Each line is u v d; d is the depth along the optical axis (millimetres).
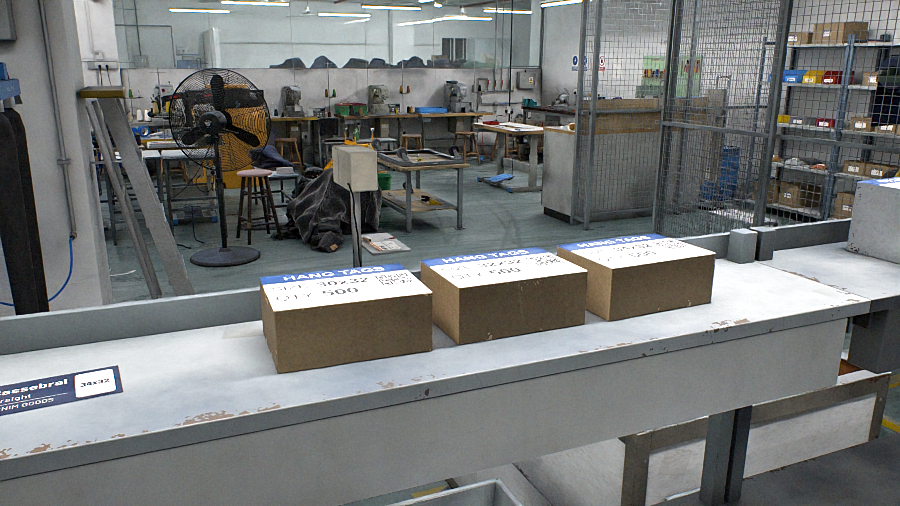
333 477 694
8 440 595
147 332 820
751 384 902
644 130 7008
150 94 9742
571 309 845
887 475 1341
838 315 936
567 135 6827
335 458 689
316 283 787
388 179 7646
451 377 719
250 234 6113
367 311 739
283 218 7143
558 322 843
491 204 7873
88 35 9146
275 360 728
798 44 6806
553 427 789
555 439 795
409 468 726
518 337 820
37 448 583
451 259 884
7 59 2375
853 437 1680
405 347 767
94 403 660
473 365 745
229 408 651
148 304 813
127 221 2754
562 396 783
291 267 5464
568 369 777
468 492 1634
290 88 9952
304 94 10563
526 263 868
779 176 7727
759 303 938
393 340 759
